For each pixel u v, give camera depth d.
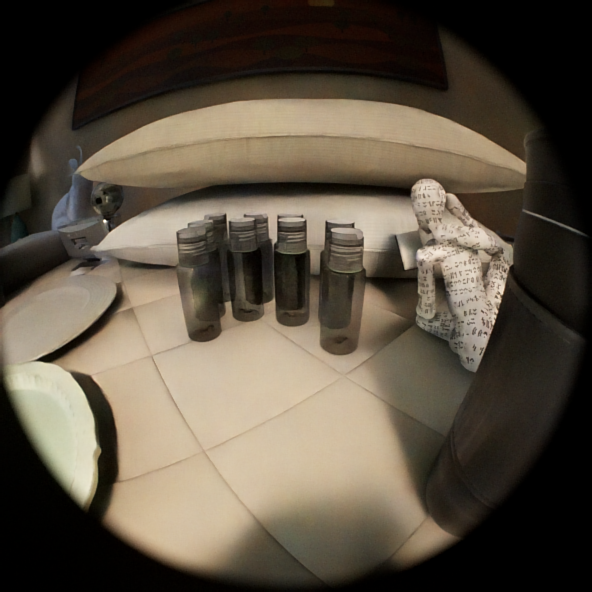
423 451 0.129
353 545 0.080
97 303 0.272
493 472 0.052
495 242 0.182
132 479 0.106
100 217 0.417
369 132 0.256
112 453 0.119
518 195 0.670
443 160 0.259
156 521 0.084
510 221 0.713
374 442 0.142
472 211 0.730
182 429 0.149
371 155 0.270
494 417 0.058
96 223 0.417
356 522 0.092
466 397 0.085
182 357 0.220
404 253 0.255
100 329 0.252
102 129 0.732
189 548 0.074
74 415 0.119
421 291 0.228
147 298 0.328
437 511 0.076
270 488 0.115
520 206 0.683
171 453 0.130
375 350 0.231
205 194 0.391
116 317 0.279
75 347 0.215
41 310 0.264
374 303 0.315
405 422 0.153
